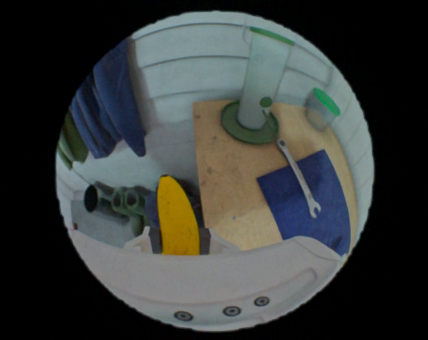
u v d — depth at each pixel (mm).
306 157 300
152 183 883
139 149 404
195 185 1016
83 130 221
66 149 223
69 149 246
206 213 243
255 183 270
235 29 184
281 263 65
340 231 214
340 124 323
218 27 178
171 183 104
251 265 66
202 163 283
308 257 63
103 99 195
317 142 331
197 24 161
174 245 94
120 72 184
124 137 331
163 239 99
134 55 197
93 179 680
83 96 141
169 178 107
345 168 302
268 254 75
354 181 281
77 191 1059
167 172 784
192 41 212
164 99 371
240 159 291
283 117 359
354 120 228
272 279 53
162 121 441
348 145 302
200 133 315
